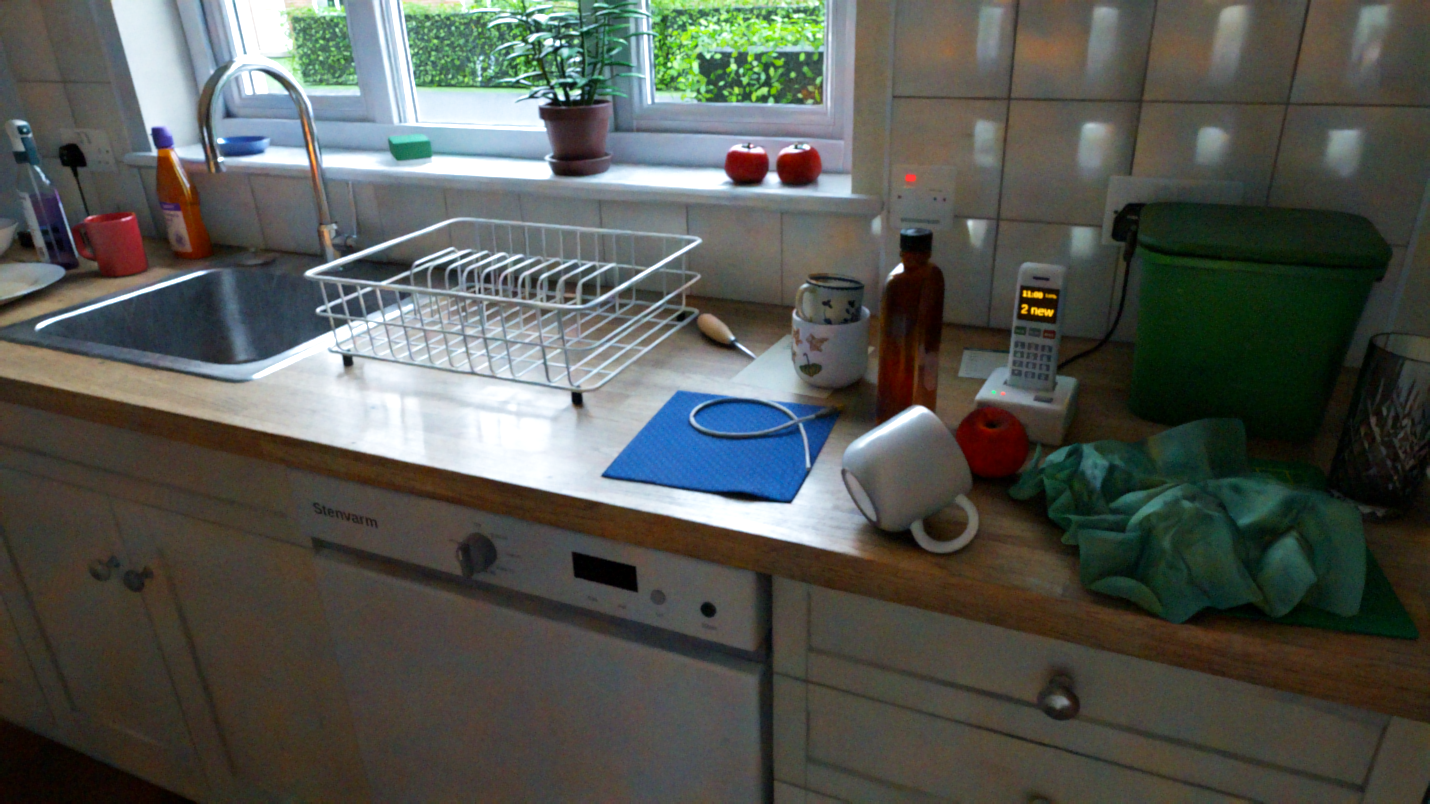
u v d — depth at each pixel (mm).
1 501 1448
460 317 1097
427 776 1235
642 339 1221
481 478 939
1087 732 815
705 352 1231
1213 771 780
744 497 886
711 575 891
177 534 1282
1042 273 943
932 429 785
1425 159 1011
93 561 1352
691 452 971
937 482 779
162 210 1727
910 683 872
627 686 1007
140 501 1287
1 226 1820
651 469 939
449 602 1073
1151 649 715
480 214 1552
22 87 1891
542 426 1041
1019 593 742
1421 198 1026
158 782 1763
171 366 1233
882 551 796
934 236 1260
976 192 1215
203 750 1501
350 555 1149
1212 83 1063
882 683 886
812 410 1054
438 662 1127
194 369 1221
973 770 892
